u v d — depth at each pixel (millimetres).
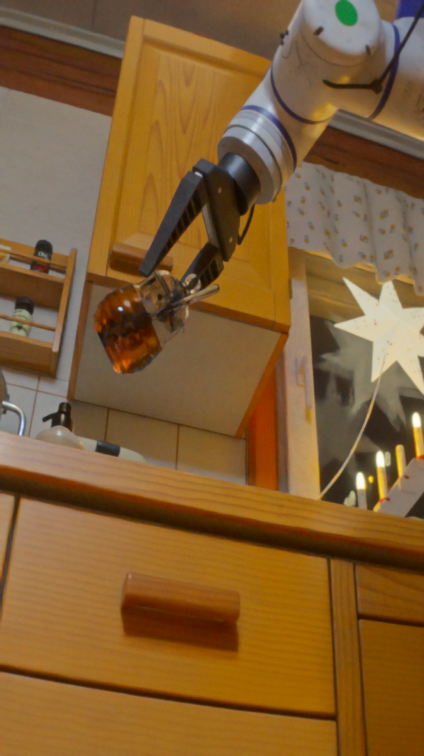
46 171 1748
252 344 1292
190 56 1626
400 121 827
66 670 596
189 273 885
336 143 2190
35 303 1530
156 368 1349
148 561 671
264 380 1361
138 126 1434
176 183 1366
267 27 2039
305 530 716
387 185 2144
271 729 619
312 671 659
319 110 840
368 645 689
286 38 812
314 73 785
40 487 682
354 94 803
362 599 714
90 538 666
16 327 1412
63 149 1807
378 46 771
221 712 615
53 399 1420
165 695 614
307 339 1674
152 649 628
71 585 637
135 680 609
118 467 691
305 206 1772
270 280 1308
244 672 640
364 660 679
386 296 1772
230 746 601
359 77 788
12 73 1915
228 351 1308
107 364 1347
